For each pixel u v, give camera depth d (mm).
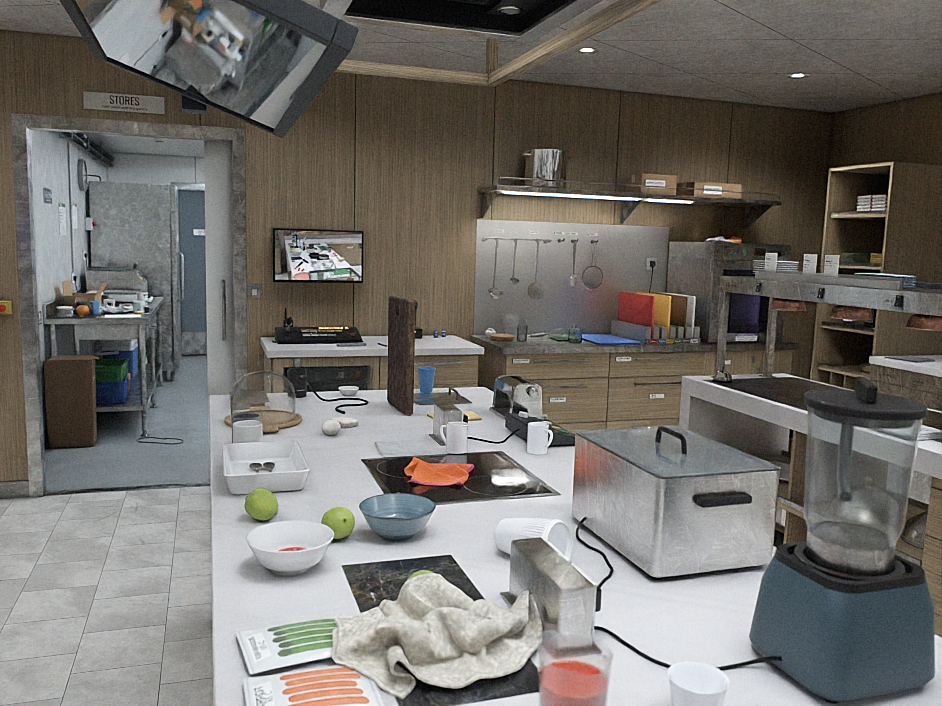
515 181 5212
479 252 5199
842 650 1056
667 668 1160
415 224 5042
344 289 4958
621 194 5071
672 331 5143
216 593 1358
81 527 4117
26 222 4346
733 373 5250
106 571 3593
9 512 4299
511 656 1164
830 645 1062
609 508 1602
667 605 1366
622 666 1162
